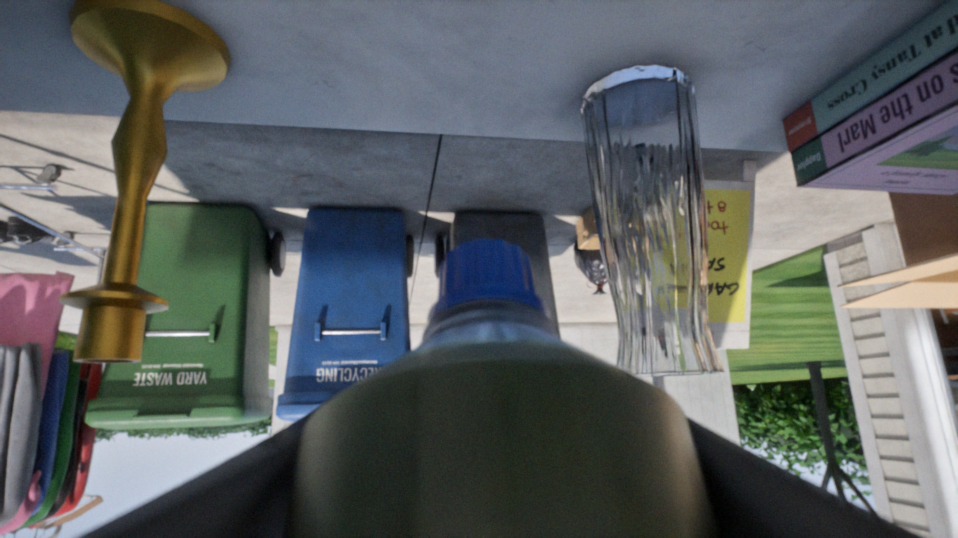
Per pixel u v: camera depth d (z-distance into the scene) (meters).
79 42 0.306
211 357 2.261
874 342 3.161
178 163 2.112
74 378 2.196
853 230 3.284
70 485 2.159
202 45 0.312
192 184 2.309
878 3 0.311
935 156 0.375
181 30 0.300
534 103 0.402
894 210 1.845
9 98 0.375
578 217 2.887
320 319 2.390
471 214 2.695
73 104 0.384
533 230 2.717
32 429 1.931
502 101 0.398
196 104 0.389
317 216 2.555
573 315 6.195
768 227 3.169
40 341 2.076
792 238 3.410
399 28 0.318
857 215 3.006
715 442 0.114
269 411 2.675
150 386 2.185
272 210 2.639
